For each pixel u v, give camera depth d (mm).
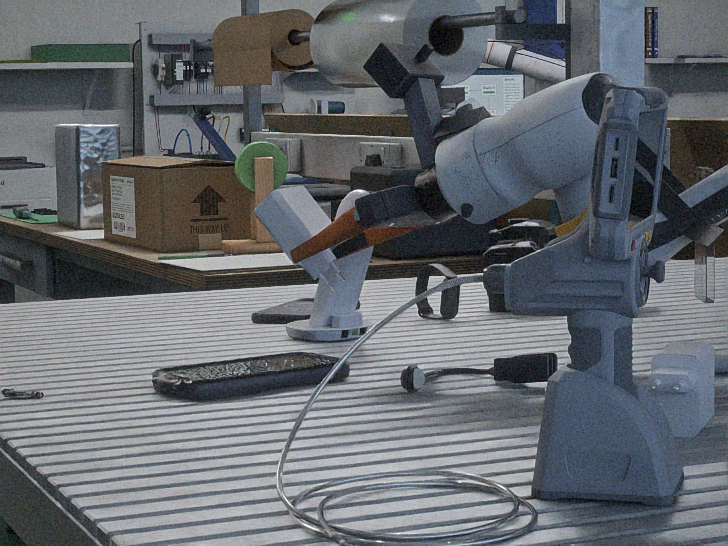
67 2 6827
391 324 1903
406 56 1610
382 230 1685
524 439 1265
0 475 1380
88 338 1833
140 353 1720
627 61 2972
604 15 2943
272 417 1367
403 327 1878
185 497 1106
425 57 1620
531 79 7784
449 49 3377
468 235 3090
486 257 1989
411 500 1082
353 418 1357
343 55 3549
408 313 1996
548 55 7550
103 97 6927
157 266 3066
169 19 7017
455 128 1573
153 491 1118
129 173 3406
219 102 6825
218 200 3307
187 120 6839
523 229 2021
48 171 6376
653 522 1017
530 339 1771
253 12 4659
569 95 1485
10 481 1289
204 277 2836
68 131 3931
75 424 1358
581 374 1076
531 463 1183
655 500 1056
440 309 1922
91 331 1892
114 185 3491
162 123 6795
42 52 6595
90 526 1054
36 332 1887
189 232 3286
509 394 1453
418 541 983
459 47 3345
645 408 1102
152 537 1001
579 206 1558
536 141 1495
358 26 3471
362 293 2210
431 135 1594
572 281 1068
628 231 1024
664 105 1120
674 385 1238
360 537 994
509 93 7503
